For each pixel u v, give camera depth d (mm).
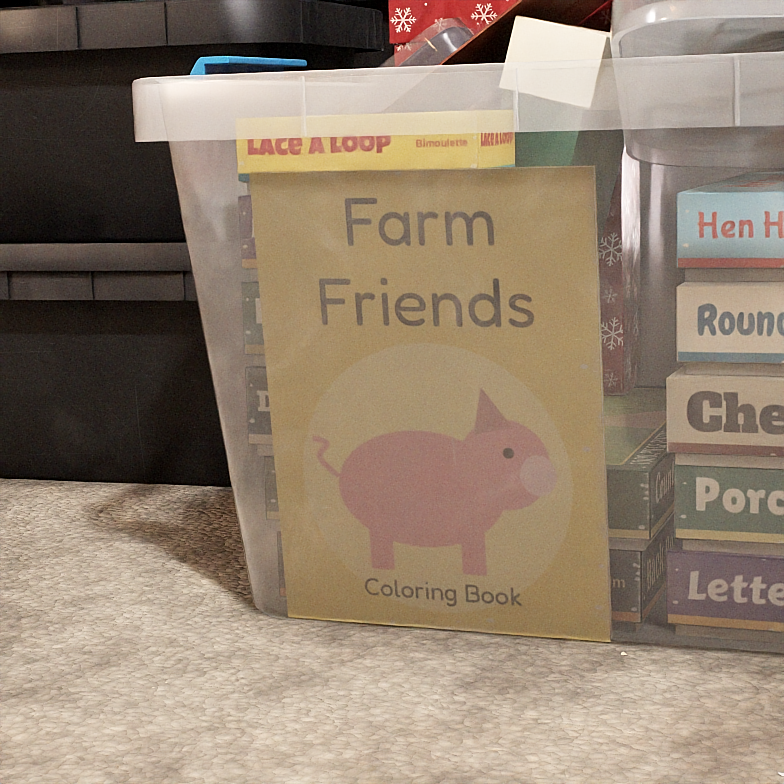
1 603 1092
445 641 987
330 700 892
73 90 1393
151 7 1329
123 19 1338
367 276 963
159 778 794
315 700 893
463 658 956
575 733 835
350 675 932
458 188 931
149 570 1162
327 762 807
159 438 1424
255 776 792
